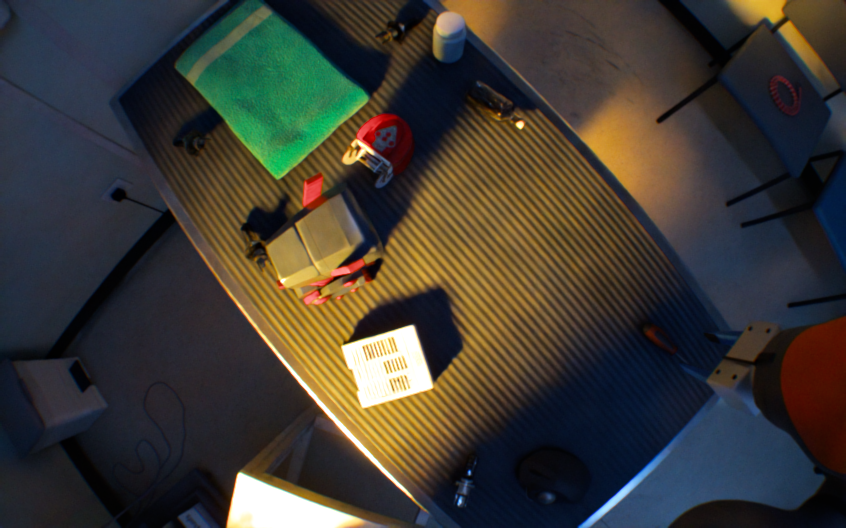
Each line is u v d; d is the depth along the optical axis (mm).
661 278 708
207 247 694
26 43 499
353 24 733
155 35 782
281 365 1472
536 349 691
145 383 1443
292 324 682
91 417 1345
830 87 1168
